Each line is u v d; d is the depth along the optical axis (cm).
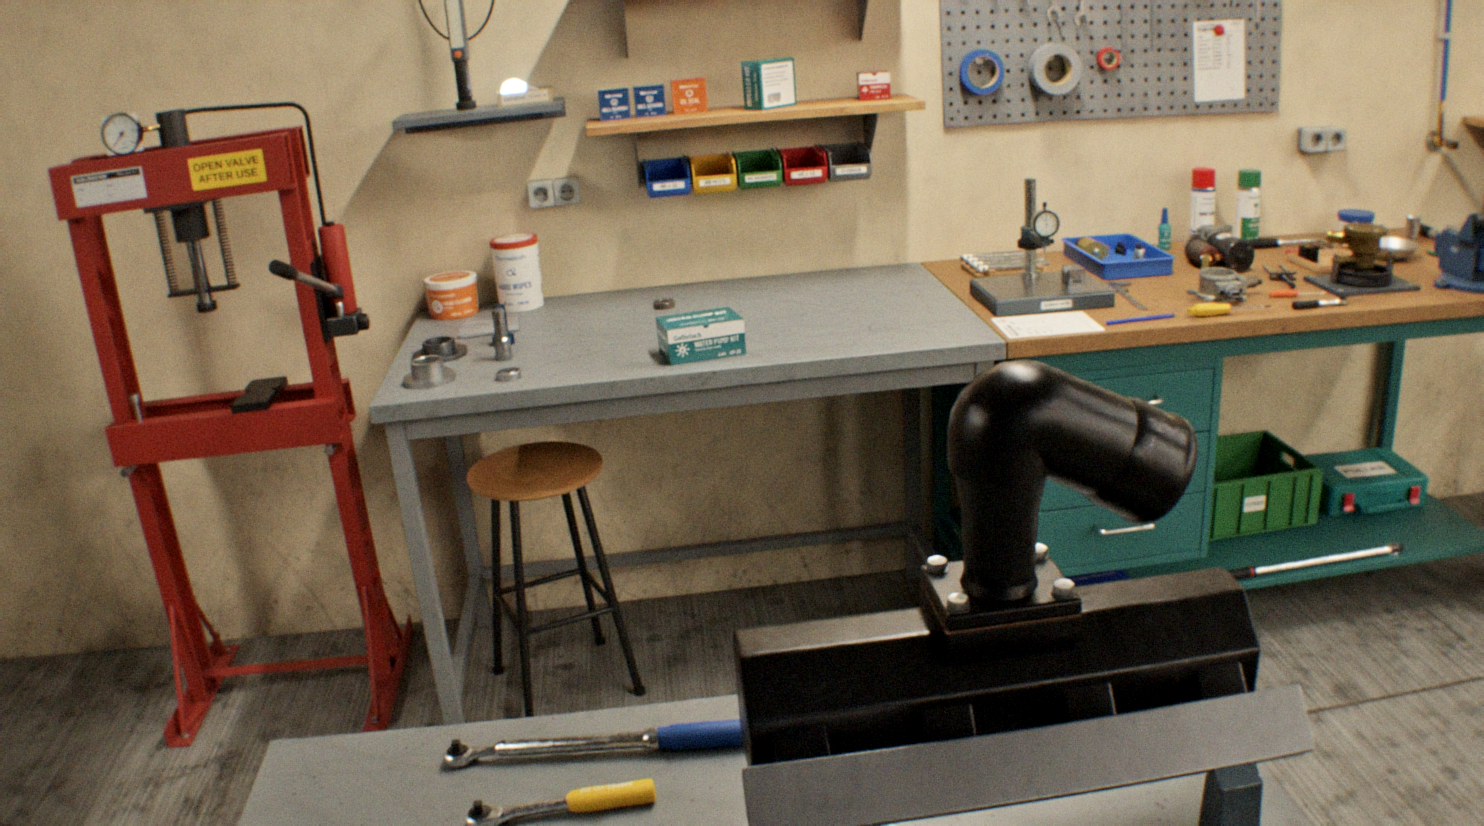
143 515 282.9
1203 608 107.4
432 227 299.2
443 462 322.0
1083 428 97.9
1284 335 254.6
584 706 293.7
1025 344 246.7
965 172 307.7
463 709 295.5
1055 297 261.7
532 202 294.3
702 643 318.0
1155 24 296.2
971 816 118.3
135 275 294.9
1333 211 321.2
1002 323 257.7
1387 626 294.4
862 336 255.9
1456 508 352.1
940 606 104.4
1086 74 299.5
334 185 292.7
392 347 309.2
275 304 301.8
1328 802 234.7
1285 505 306.8
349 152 290.1
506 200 298.7
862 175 289.6
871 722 104.0
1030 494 100.4
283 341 305.5
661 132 296.5
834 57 293.9
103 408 306.5
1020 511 101.0
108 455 311.3
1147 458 99.0
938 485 332.0
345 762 134.1
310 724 292.4
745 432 327.7
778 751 102.5
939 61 296.6
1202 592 108.3
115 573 323.9
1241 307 253.0
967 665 105.0
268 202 292.3
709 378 242.6
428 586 255.2
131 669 321.6
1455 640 284.5
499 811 122.1
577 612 338.3
